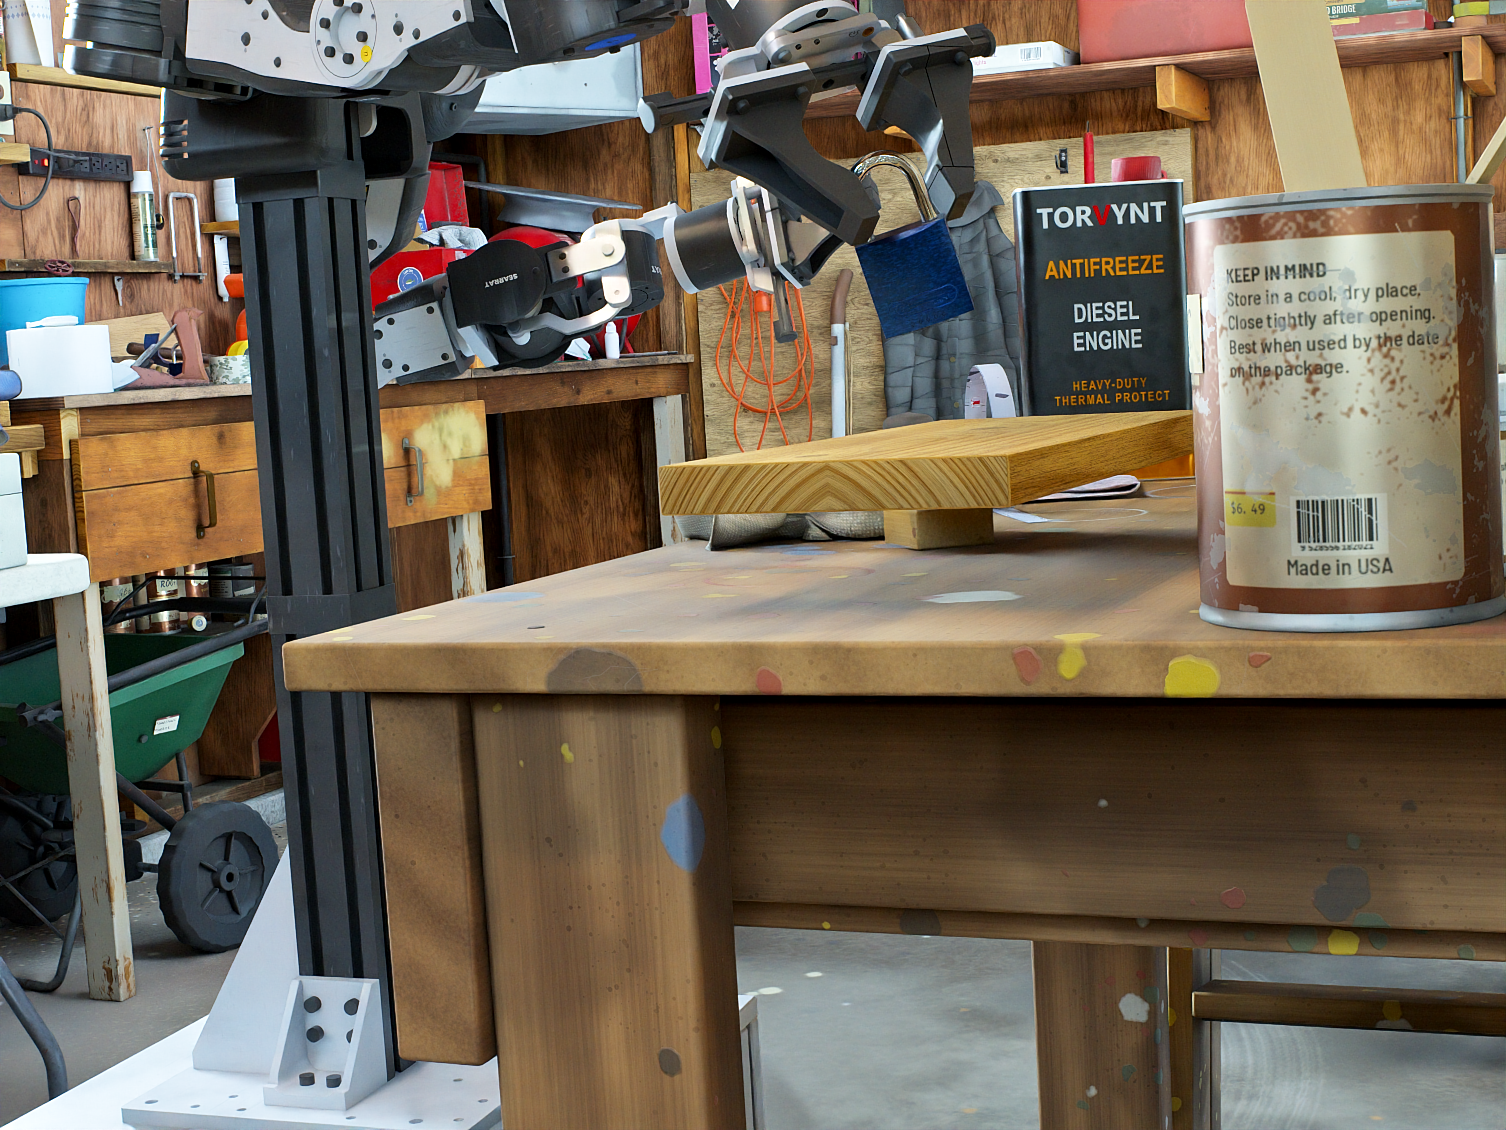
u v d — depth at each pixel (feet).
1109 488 4.227
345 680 2.713
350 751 4.699
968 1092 9.096
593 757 2.667
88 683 10.979
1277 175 16.165
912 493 2.619
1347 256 2.251
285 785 4.761
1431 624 2.287
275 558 4.707
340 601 4.662
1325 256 2.256
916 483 2.616
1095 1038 5.017
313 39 3.718
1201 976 5.330
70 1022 10.820
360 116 4.747
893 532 3.528
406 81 3.718
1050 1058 5.064
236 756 15.102
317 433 4.675
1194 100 15.742
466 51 3.516
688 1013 2.656
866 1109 8.968
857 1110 8.962
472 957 2.737
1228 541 2.370
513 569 18.654
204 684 12.147
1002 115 16.906
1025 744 2.926
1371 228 2.245
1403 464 2.268
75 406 10.795
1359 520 2.276
